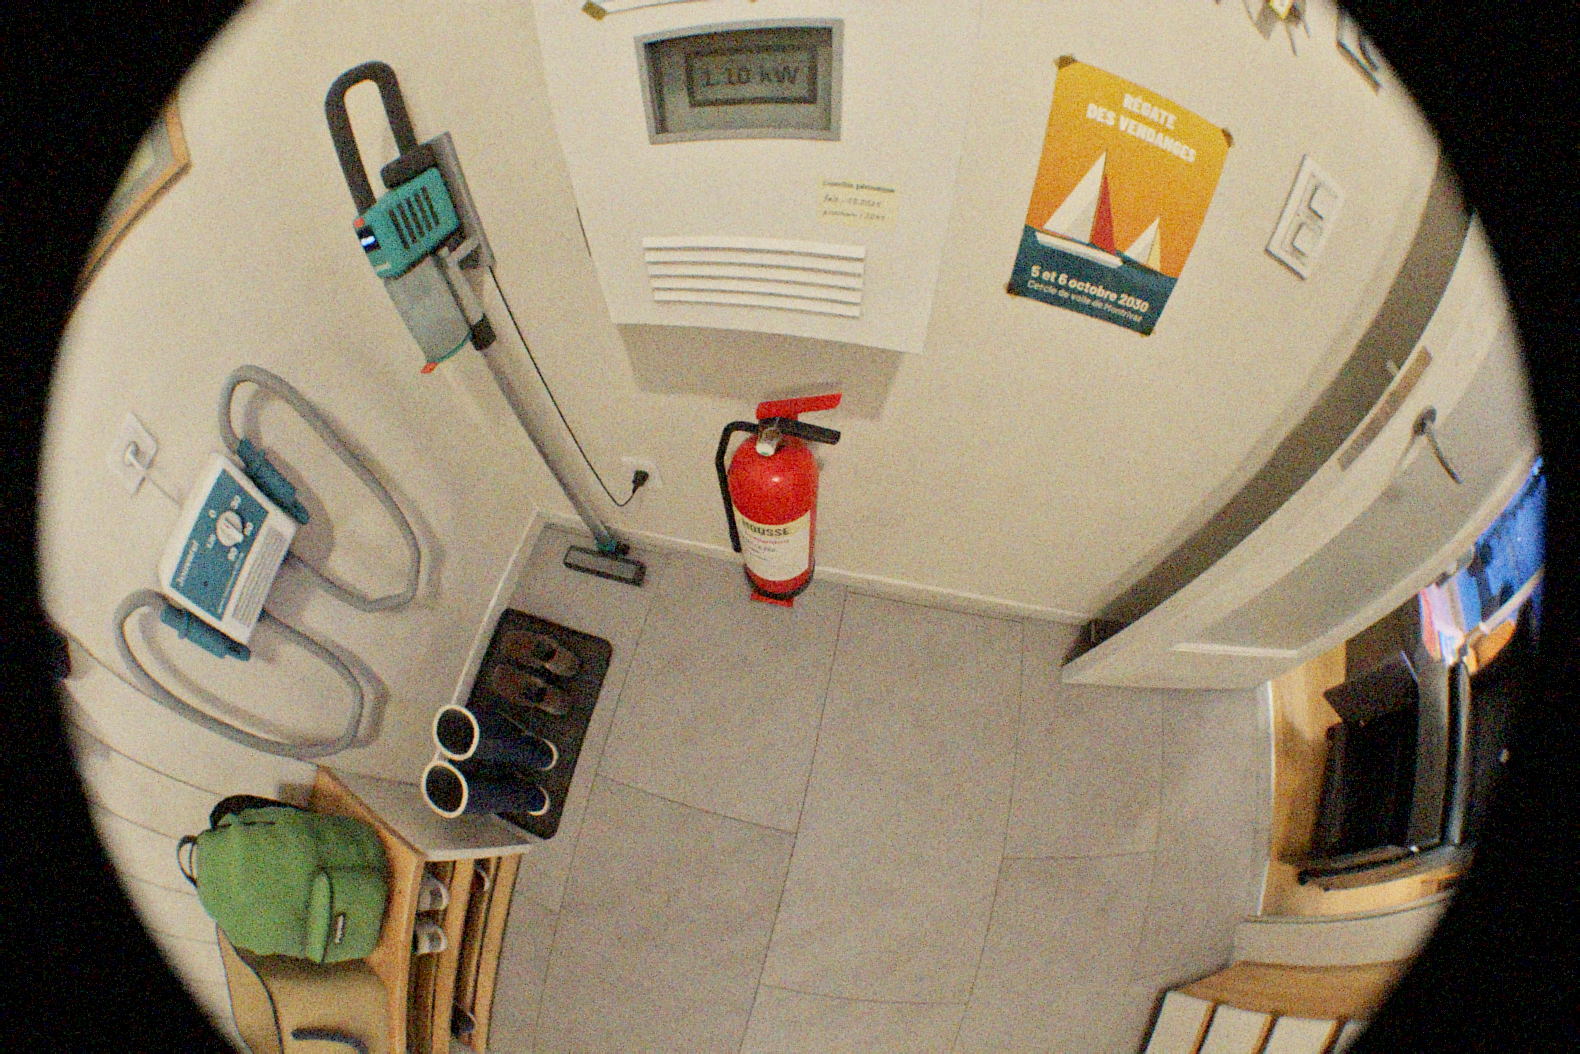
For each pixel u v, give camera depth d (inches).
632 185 13.26
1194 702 38.38
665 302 17.85
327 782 19.66
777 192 12.97
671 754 39.16
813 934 30.49
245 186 7.22
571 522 50.78
